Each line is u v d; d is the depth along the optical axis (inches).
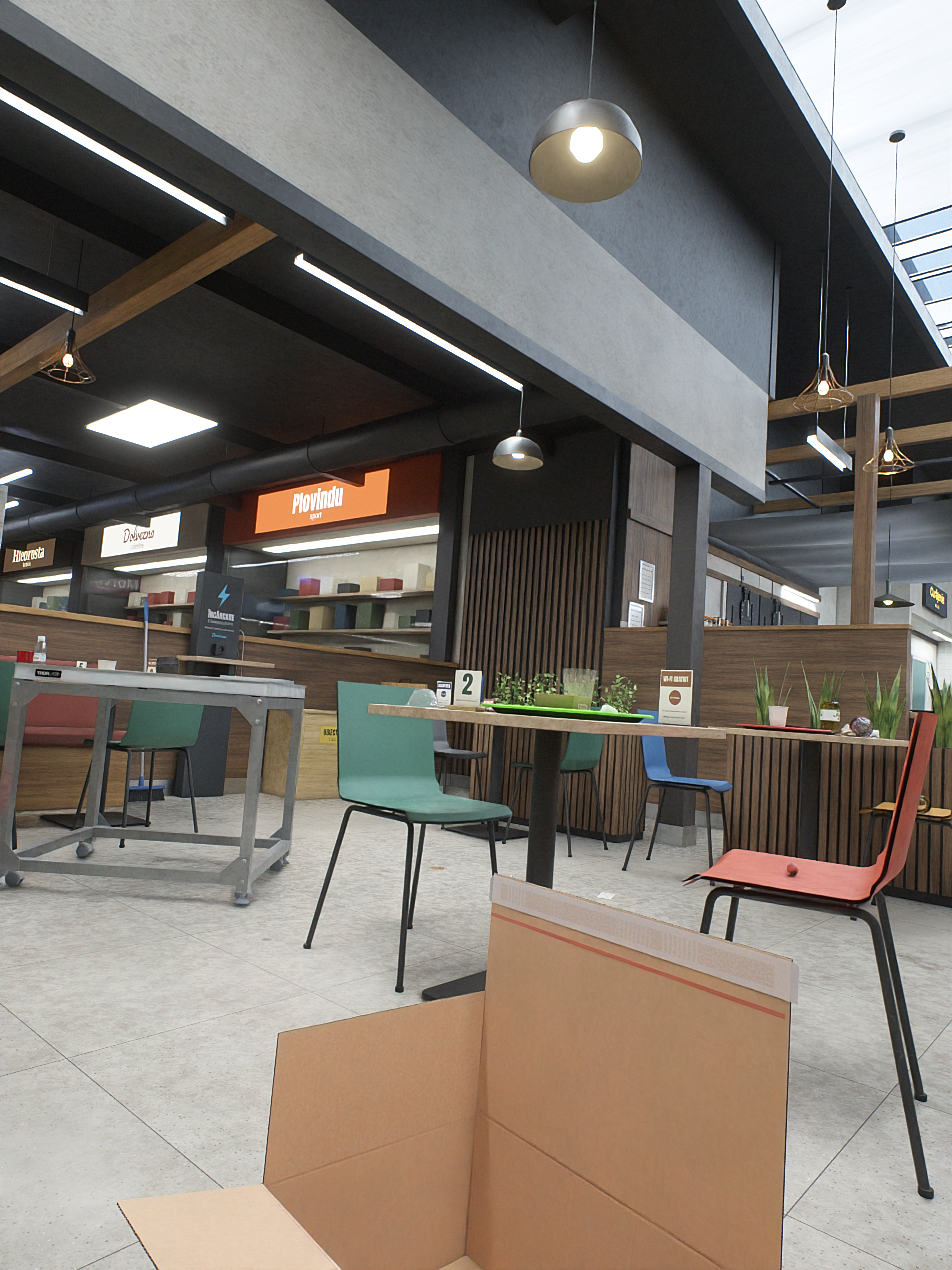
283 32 106.16
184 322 217.60
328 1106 37.93
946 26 166.86
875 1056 74.17
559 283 153.72
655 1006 36.18
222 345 230.44
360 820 195.02
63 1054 62.99
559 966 40.70
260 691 111.88
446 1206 42.32
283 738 230.66
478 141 135.93
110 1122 53.79
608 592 262.45
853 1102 64.58
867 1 162.48
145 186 159.23
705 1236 32.97
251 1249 30.53
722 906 130.89
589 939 39.49
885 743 131.04
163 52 93.51
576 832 195.68
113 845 144.24
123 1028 68.50
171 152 96.79
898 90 184.26
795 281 257.31
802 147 197.96
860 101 188.26
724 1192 32.61
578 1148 38.35
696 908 128.15
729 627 232.08
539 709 71.27
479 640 295.01
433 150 127.64
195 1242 30.14
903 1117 62.65
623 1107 36.75
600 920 39.11
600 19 165.13
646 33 168.33
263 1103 57.72
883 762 152.69
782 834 163.01
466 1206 43.35
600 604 261.45
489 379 240.70
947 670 551.53
